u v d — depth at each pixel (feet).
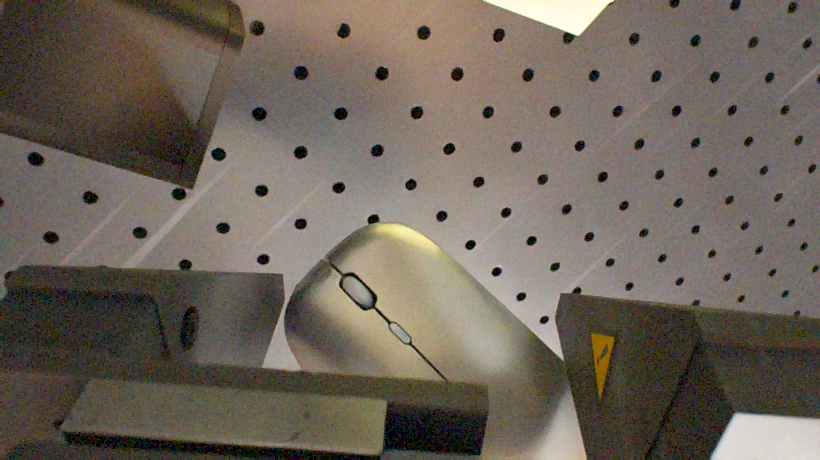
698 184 1.110
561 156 1.006
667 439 0.343
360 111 0.883
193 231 0.894
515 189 1.010
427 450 0.277
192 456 0.233
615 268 1.145
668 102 1.016
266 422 0.247
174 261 0.906
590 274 1.134
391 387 0.265
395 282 0.588
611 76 0.967
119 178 0.834
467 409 0.259
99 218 0.850
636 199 1.087
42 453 0.232
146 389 0.259
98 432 0.241
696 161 1.086
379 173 0.933
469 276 0.608
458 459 0.257
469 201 0.997
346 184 0.926
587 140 1.006
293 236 0.940
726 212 1.158
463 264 1.048
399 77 0.876
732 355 0.304
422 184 0.961
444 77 0.894
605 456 0.443
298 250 0.953
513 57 0.909
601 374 0.462
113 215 0.853
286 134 0.869
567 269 1.115
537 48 0.913
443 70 0.889
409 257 0.600
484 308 0.582
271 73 0.827
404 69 0.873
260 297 0.537
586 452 0.490
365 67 0.857
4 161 0.786
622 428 0.412
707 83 1.021
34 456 0.231
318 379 0.267
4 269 0.845
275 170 0.887
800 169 1.161
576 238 1.089
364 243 0.614
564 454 0.535
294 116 0.861
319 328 0.585
